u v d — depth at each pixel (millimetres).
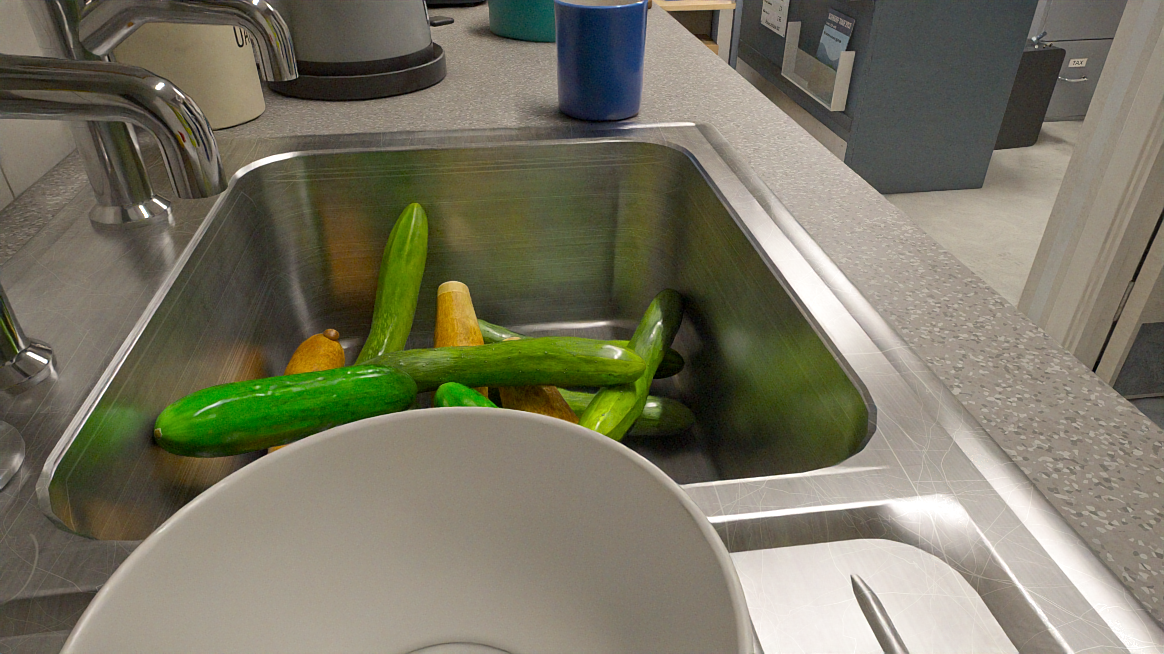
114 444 358
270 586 221
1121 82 1589
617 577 225
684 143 631
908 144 2779
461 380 529
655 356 581
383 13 723
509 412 235
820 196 545
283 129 666
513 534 242
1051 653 242
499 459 241
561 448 233
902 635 252
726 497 294
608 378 517
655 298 625
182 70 629
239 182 574
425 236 635
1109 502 296
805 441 412
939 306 418
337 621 229
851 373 365
